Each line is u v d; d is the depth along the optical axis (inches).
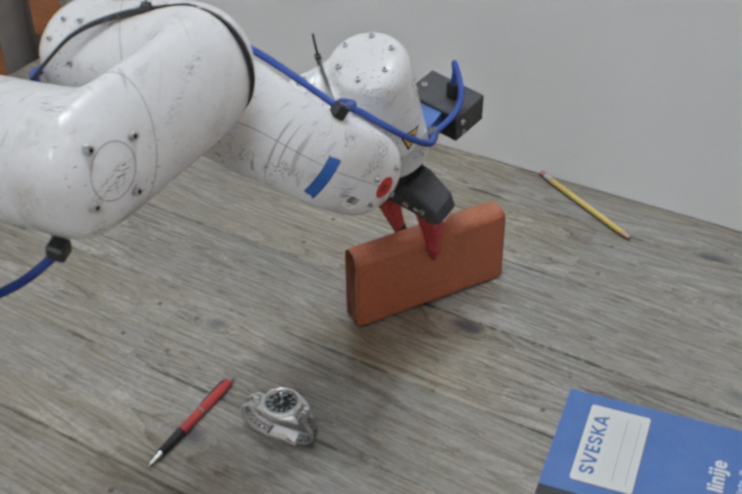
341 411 44.09
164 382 45.57
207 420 43.78
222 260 52.25
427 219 43.41
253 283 50.81
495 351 46.85
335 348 47.13
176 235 53.93
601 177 56.13
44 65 27.66
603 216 54.27
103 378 45.81
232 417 43.90
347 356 46.71
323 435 43.05
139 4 27.35
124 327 48.41
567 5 52.11
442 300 49.64
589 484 40.58
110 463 42.01
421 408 44.17
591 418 43.29
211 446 42.65
